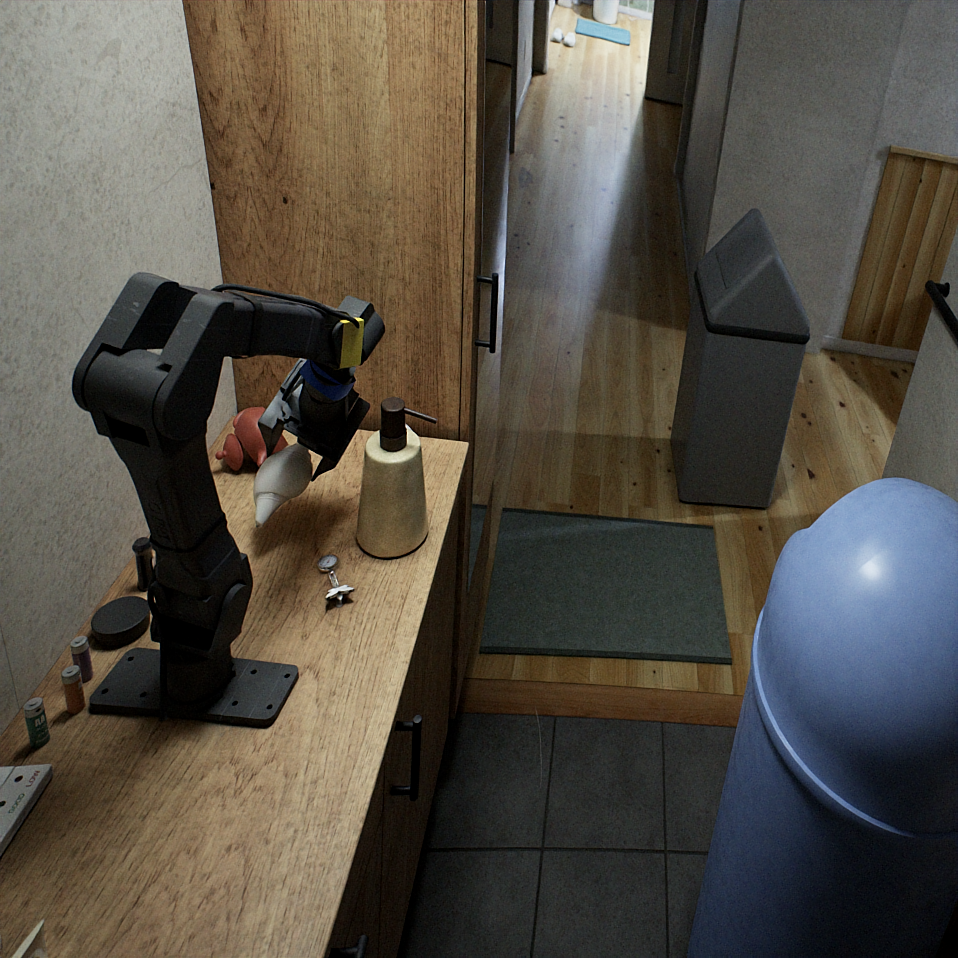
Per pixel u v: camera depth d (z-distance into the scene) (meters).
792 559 1.329
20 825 0.933
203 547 0.964
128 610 1.112
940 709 1.163
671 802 2.046
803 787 1.286
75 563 1.083
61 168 0.984
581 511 2.765
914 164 3.686
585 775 2.052
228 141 1.283
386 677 1.122
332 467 1.228
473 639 2.287
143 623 1.109
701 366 2.673
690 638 2.438
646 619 2.457
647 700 2.249
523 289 3.853
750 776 1.413
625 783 2.057
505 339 3.487
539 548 2.588
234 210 1.327
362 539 1.270
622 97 6.601
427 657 1.403
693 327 2.845
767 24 3.313
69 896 0.894
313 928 0.897
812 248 3.751
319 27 1.225
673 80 6.689
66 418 1.031
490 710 2.134
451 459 1.477
